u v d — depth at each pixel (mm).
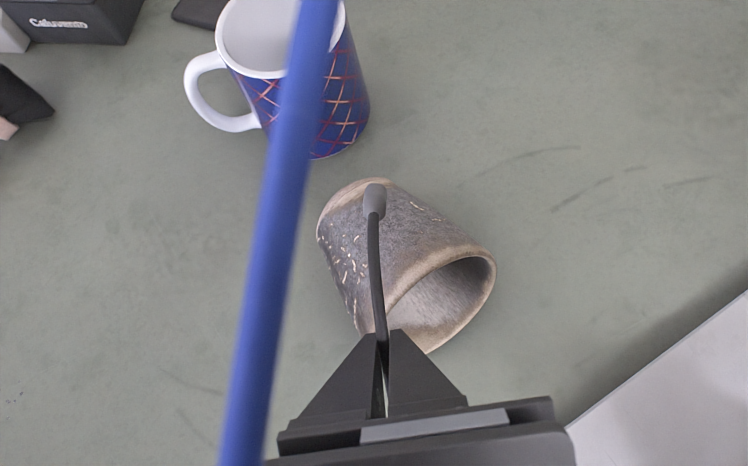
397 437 162
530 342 367
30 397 399
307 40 80
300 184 80
